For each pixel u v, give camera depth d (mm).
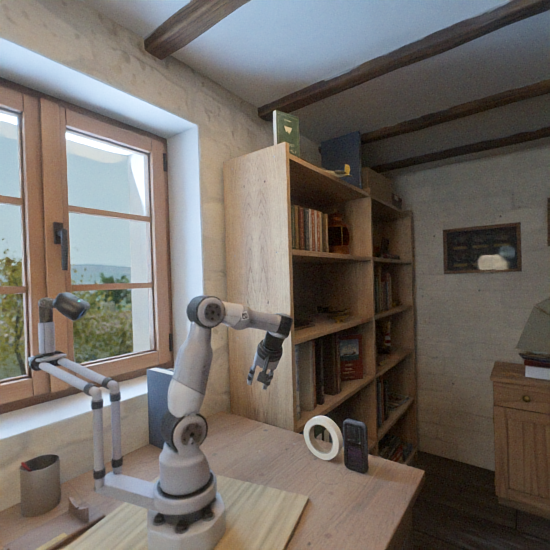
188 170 1315
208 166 1307
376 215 2339
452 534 1749
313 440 969
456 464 2390
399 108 1591
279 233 1185
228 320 696
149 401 1052
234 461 938
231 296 1332
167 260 1382
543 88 1389
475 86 1421
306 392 1360
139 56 1076
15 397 947
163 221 1342
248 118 1501
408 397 2415
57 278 1025
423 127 1710
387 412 2081
